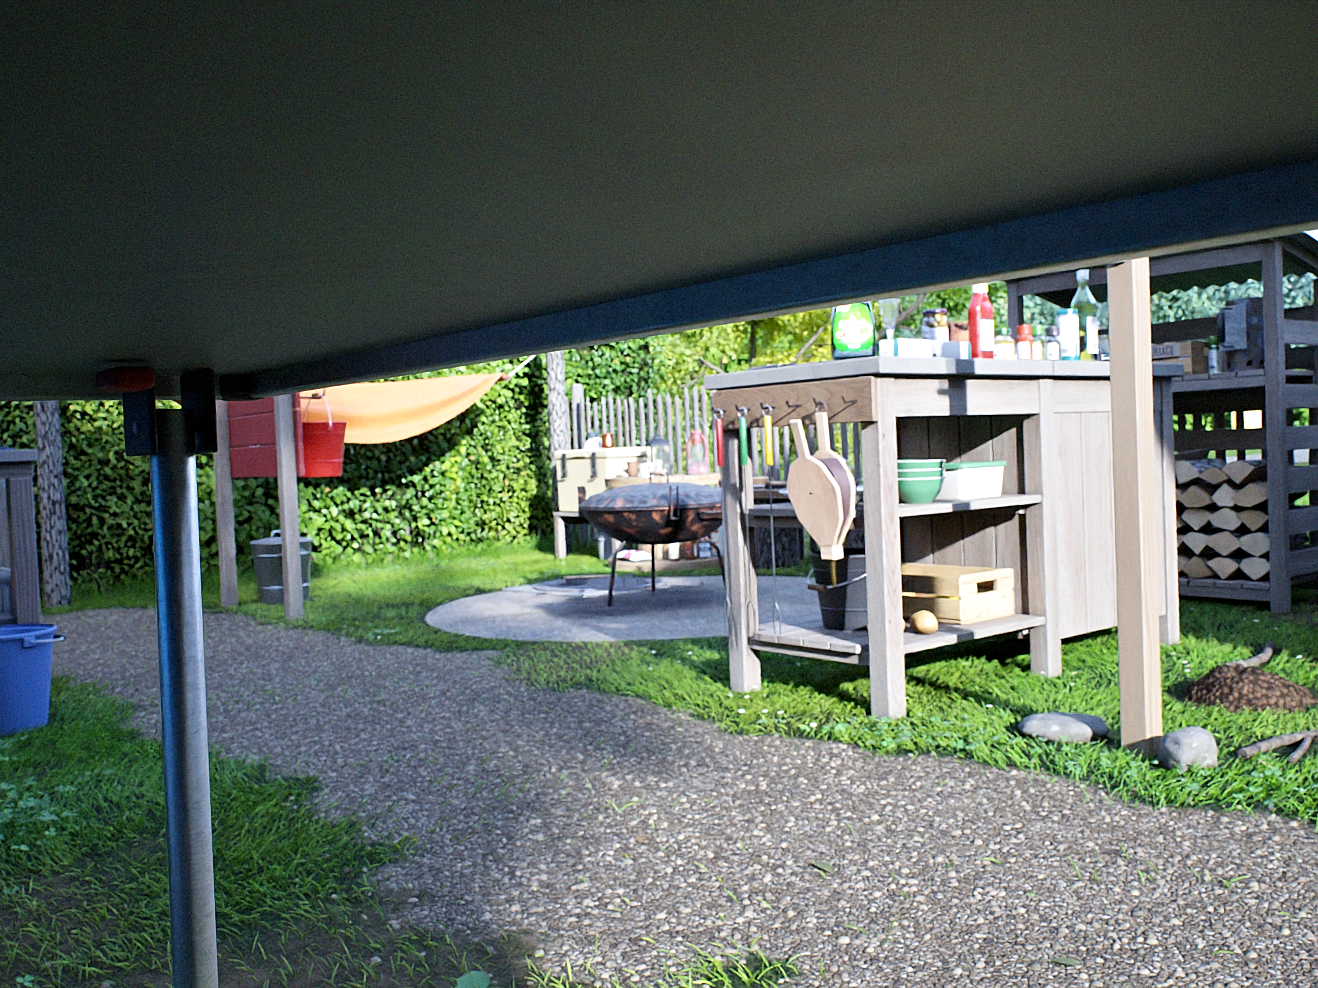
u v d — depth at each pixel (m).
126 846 2.162
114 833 2.222
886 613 2.879
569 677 3.609
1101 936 1.600
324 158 0.202
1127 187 0.253
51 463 6.087
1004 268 0.290
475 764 2.640
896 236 0.302
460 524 8.201
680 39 0.151
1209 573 4.534
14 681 3.132
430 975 1.566
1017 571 3.379
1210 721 2.749
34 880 2.000
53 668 4.209
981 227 0.294
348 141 0.192
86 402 6.772
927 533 3.613
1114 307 2.463
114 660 4.332
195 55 0.149
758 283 0.354
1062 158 0.224
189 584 0.612
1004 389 3.184
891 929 1.645
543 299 0.395
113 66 0.152
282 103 0.170
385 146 0.196
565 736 2.856
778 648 3.193
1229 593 4.427
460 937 1.687
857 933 1.643
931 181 0.239
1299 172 0.237
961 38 0.155
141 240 0.266
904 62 0.164
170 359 0.550
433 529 8.172
